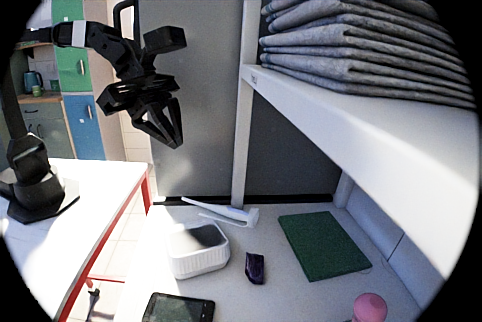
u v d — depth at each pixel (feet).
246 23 1.250
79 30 0.981
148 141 8.005
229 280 1.300
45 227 1.489
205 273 1.333
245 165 1.689
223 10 1.382
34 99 5.374
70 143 6.162
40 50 6.155
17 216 1.494
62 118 5.804
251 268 1.318
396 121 0.291
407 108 0.400
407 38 0.493
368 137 0.258
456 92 0.522
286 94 0.550
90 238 1.464
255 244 1.572
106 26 0.986
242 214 1.712
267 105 1.710
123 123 7.637
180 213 1.820
